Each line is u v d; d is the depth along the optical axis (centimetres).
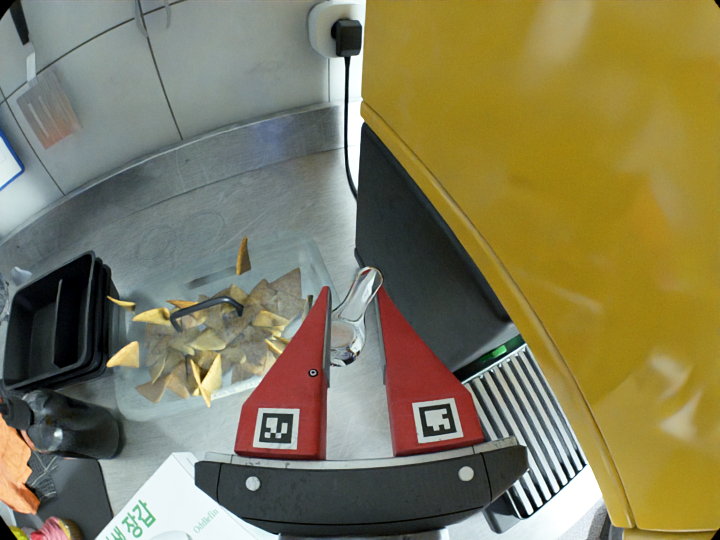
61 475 16.5
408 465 8.8
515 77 7.2
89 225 36.2
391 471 8.6
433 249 16.6
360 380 29.2
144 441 22.7
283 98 39.6
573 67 5.2
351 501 7.8
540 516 20.4
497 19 6.5
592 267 7.1
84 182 31.9
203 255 36.3
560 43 5.2
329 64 37.7
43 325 23.9
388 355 13.3
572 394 8.8
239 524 17.1
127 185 35.6
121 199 36.7
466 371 26.7
